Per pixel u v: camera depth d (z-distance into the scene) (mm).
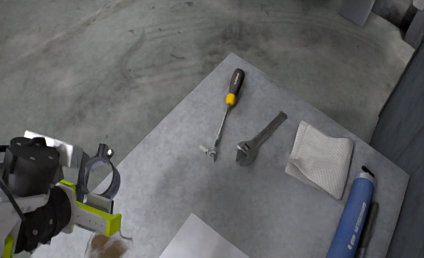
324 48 2335
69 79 2001
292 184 699
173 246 600
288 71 2151
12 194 267
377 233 627
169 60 2150
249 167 721
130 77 2036
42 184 290
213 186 687
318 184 676
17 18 2416
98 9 2493
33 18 2413
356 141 779
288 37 2381
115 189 482
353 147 767
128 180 682
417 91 1112
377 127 1806
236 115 810
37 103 1861
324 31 2470
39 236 295
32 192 281
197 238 614
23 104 1849
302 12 2610
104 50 2185
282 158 739
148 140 749
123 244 594
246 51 2248
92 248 582
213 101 833
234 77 844
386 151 1197
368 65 2260
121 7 2515
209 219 641
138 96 1943
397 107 1421
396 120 1295
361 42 2429
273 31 2413
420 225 511
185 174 701
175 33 2329
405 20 2542
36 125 1759
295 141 760
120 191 665
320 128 799
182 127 778
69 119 1804
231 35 2348
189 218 639
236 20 2468
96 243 589
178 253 592
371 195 634
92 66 2083
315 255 599
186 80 2045
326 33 2456
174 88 1998
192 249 599
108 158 513
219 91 856
